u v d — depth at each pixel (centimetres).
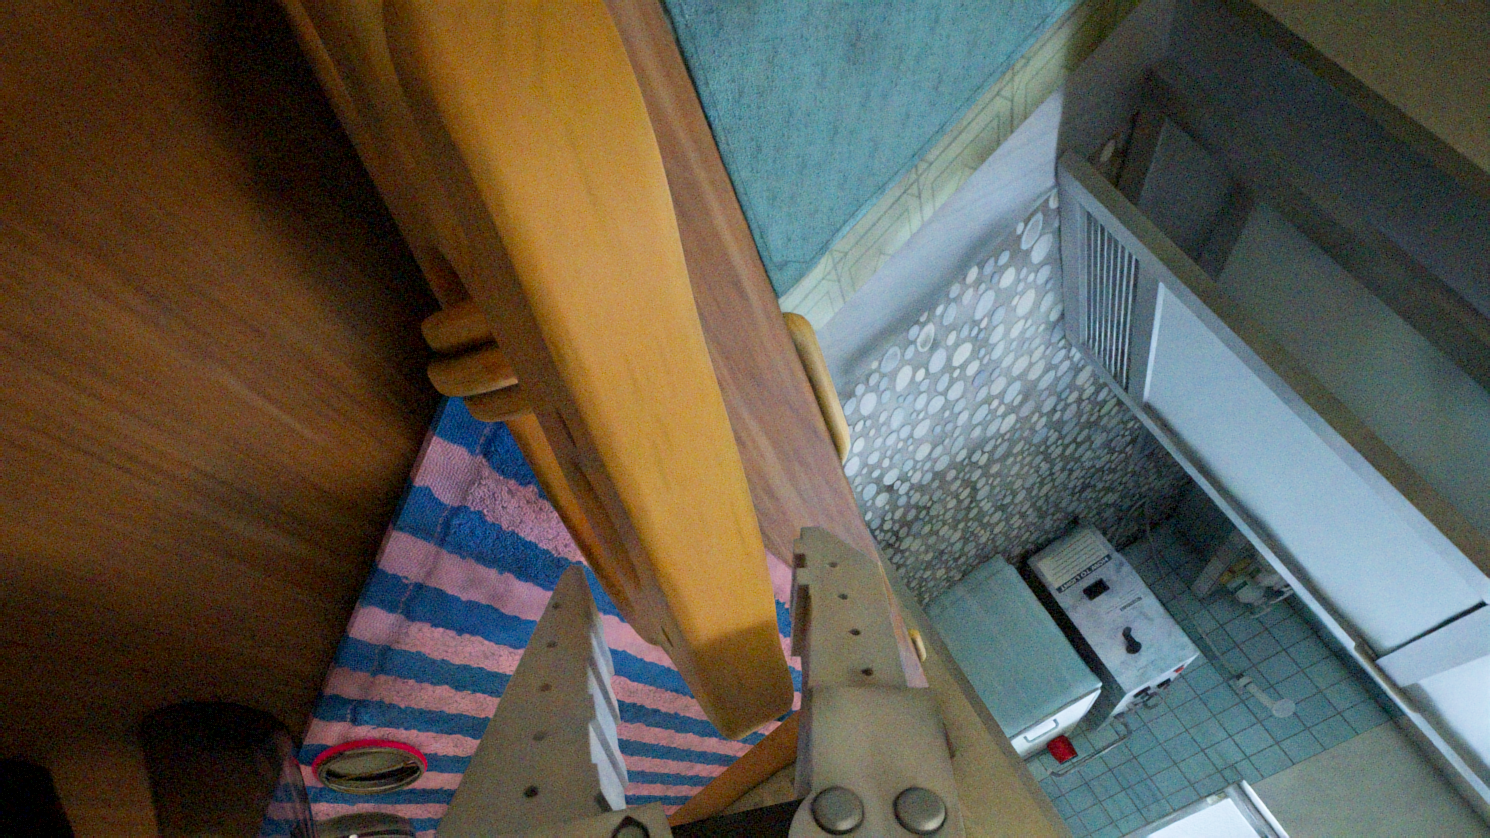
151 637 13.4
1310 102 62.1
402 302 10.1
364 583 14.6
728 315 12.8
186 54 7.1
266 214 8.5
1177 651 161.5
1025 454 136.4
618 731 26.9
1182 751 208.2
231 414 10.4
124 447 10.2
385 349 10.6
